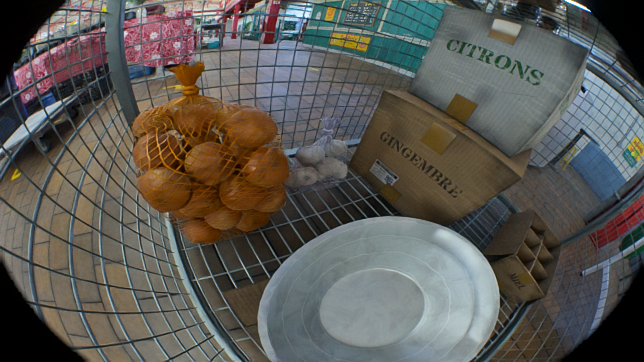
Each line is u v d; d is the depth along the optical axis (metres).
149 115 0.175
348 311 0.239
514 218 0.426
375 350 0.171
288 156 0.534
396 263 0.306
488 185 0.248
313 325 0.200
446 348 0.134
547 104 0.147
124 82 0.186
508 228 0.391
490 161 0.235
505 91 0.198
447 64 0.265
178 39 1.156
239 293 0.238
